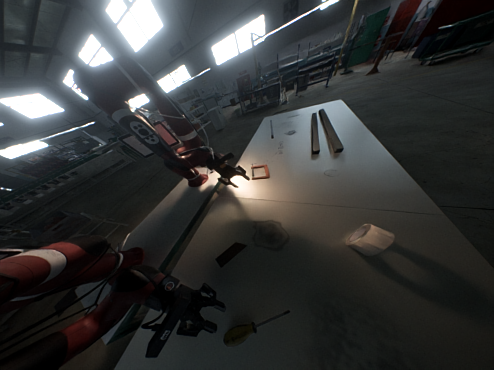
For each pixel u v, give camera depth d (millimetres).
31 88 12012
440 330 253
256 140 1274
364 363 252
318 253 411
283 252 445
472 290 276
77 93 12978
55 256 267
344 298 323
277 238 488
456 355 231
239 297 390
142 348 371
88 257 338
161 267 556
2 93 10853
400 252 354
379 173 561
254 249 483
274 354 293
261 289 388
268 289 383
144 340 383
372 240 316
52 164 6108
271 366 282
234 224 598
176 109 495
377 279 330
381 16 4883
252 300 375
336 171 647
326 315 312
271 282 393
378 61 3911
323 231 456
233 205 693
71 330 262
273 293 373
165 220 764
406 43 5380
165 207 868
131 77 368
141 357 358
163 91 423
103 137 7674
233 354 311
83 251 322
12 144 11433
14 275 207
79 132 14939
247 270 438
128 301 305
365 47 5639
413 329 263
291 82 6229
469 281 285
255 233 531
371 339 269
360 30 4440
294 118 1408
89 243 348
